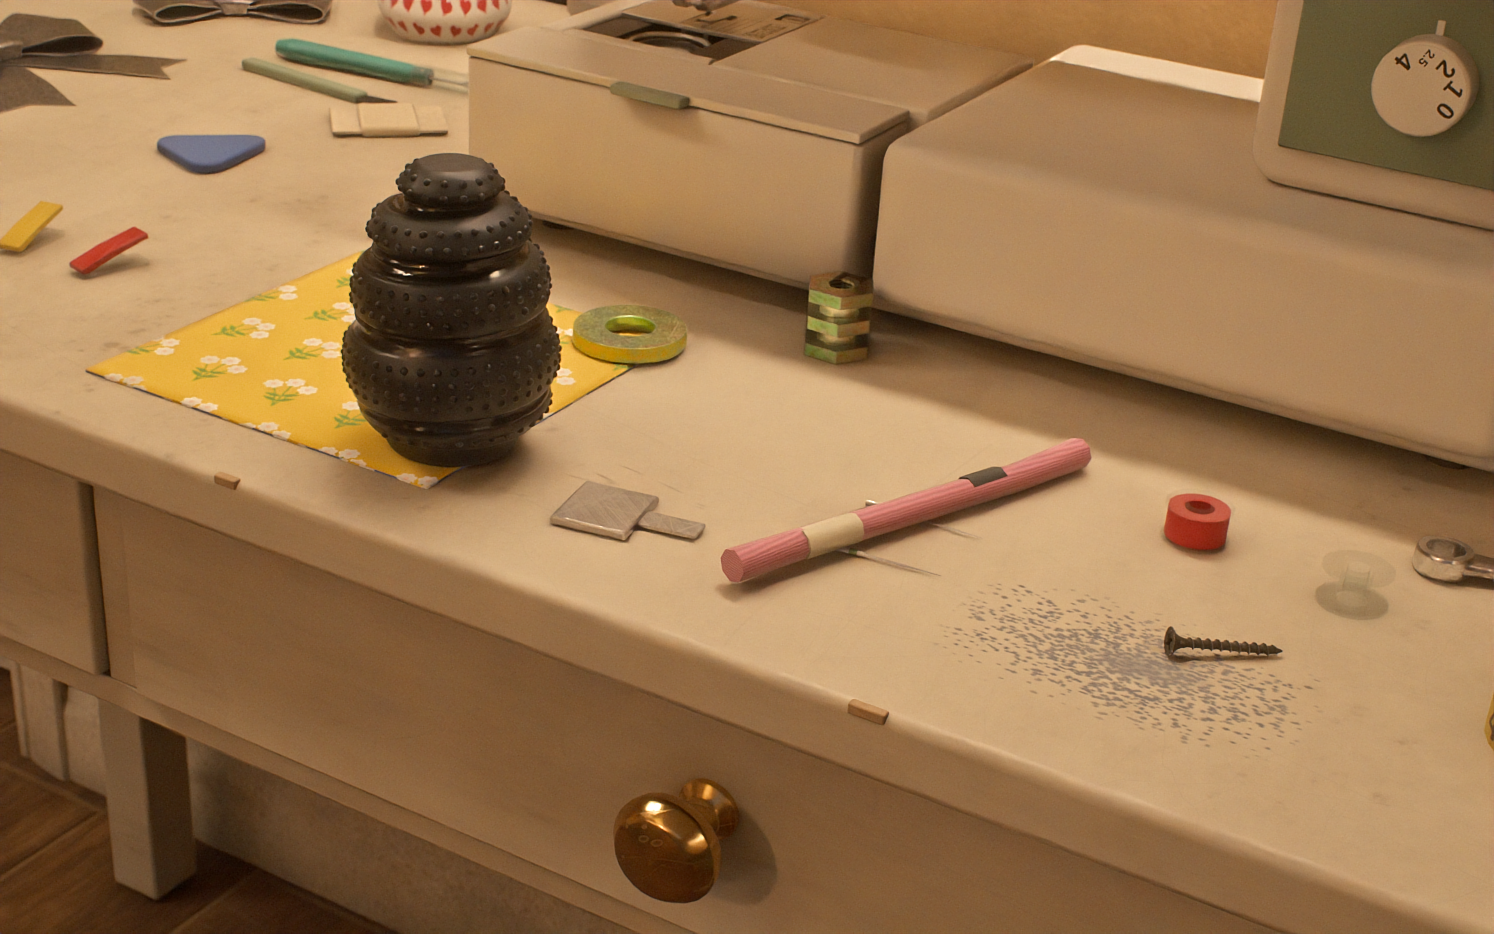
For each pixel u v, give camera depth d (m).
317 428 0.651
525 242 0.616
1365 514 0.640
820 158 0.722
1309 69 0.659
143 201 0.826
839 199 0.724
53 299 0.733
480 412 0.610
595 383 0.692
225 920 1.562
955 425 0.681
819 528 0.590
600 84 0.758
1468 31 0.630
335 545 0.605
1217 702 0.539
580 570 0.582
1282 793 0.504
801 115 0.726
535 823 0.651
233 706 0.707
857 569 0.591
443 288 0.595
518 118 0.782
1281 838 0.488
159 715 0.738
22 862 1.611
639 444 0.656
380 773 0.680
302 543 0.612
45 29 1.001
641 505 0.613
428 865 1.518
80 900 1.573
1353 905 0.475
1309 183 0.676
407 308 0.597
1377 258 0.636
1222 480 0.655
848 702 0.531
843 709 0.531
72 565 0.723
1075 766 0.509
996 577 0.592
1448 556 0.613
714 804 0.602
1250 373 0.669
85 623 0.732
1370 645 0.569
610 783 0.627
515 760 0.645
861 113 0.732
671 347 0.712
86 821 1.662
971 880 0.569
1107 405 0.702
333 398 0.671
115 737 1.518
